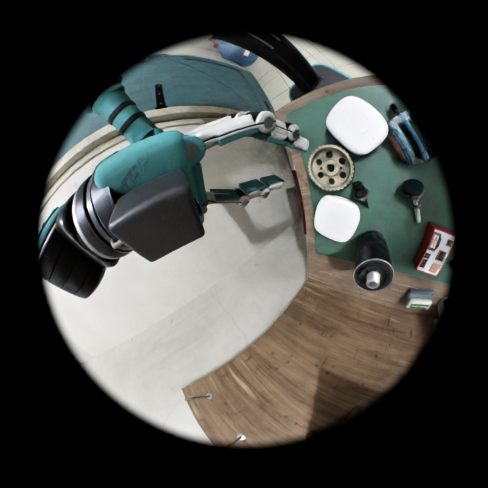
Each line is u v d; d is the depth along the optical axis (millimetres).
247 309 398
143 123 85
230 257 648
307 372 121
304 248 634
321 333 203
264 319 336
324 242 275
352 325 170
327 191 204
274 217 843
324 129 123
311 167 187
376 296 167
